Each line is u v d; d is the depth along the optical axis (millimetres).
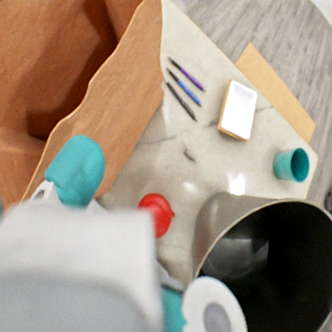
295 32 1845
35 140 245
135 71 234
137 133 402
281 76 1640
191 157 486
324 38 1991
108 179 333
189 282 406
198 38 590
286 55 1722
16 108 199
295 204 278
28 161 172
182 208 454
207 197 480
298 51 1789
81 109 151
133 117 322
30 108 233
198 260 200
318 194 1466
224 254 366
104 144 254
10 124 193
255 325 234
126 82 224
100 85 162
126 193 420
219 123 504
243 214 211
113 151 315
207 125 530
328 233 264
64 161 54
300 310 239
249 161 541
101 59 382
